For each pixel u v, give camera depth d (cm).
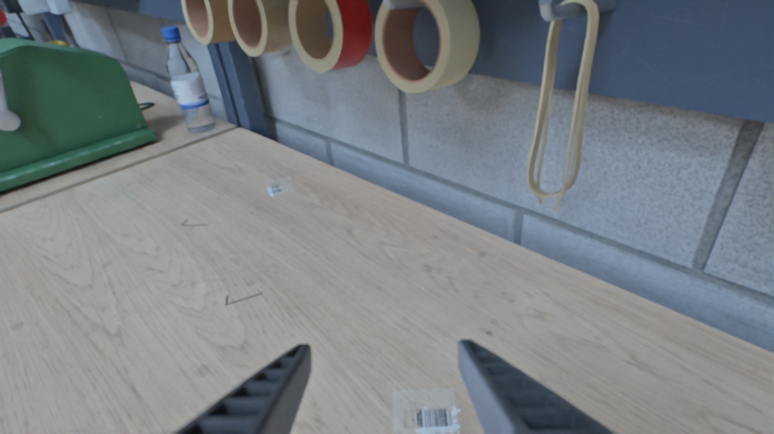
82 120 90.9
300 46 59.5
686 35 37.1
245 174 83.4
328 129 92.1
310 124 96.0
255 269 59.9
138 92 133.3
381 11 47.7
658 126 48.2
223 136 99.8
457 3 43.8
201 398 43.9
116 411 43.6
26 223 74.7
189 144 99.0
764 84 35.1
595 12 35.7
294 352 17.4
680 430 37.8
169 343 50.2
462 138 68.0
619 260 58.7
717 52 36.2
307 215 70.0
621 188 54.1
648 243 54.9
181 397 44.2
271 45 65.9
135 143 95.9
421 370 44.5
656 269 55.7
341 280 56.6
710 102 38.0
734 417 38.4
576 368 43.4
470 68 47.9
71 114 89.3
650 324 47.1
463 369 17.0
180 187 81.1
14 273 63.5
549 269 55.3
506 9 46.8
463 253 59.2
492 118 62.5
